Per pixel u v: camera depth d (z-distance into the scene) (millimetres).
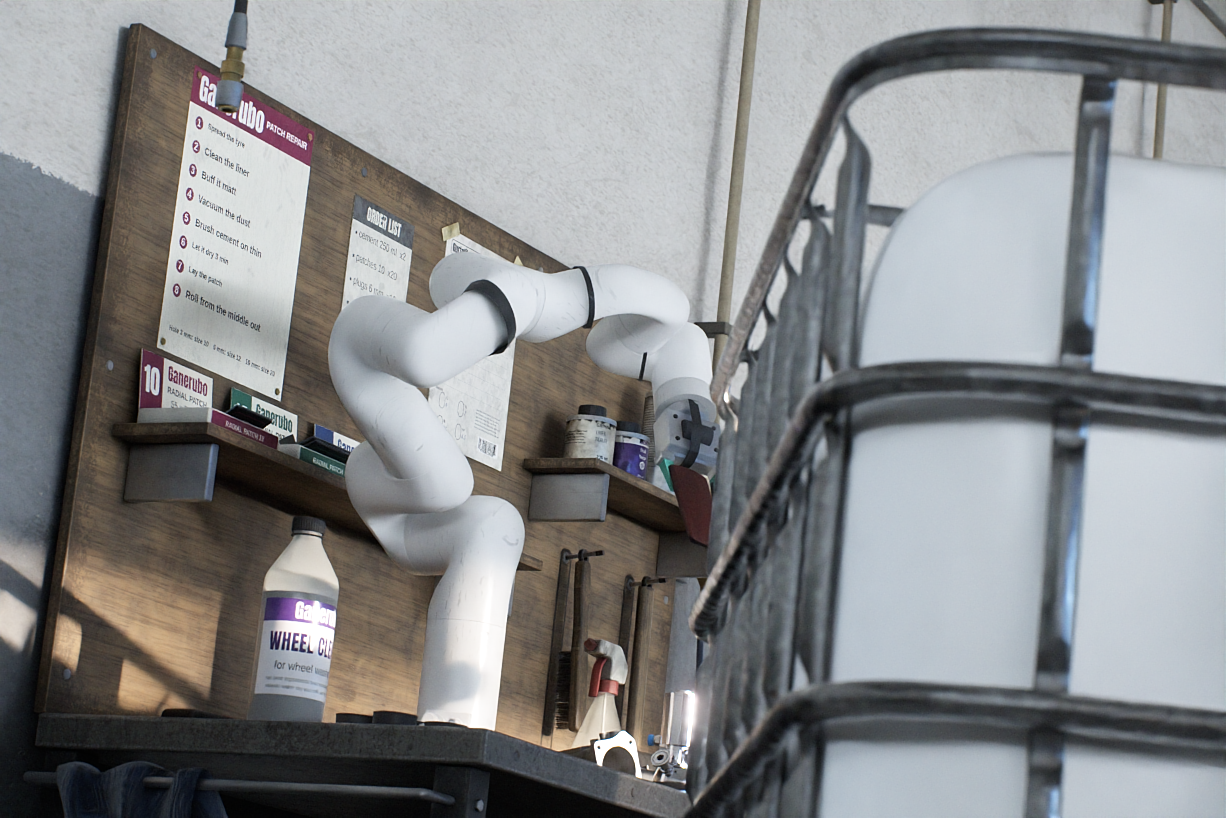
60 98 4039
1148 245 2262
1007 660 2194
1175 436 2228
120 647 4074
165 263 4165
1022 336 2242
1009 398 2205
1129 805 2175
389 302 3985
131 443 4099
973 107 6469
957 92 6402
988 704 2150
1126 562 2208
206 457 4038
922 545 2234
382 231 4591
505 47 4947
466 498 4088
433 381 3935
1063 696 2154
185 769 3761
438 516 4137
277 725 3789
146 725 3874
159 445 4076
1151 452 2225
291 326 4401
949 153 6364
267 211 4356
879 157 6088
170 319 4171
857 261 2363
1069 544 2185
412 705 4641
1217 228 2274
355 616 4521
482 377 4813
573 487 4896
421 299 4678
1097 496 2217
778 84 5733
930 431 2251
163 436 4038
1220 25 7689
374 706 4558
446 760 3676
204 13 4296
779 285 5724
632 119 5281
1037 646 2181
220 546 4256
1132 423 2229
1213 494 2222
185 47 4260
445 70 4800
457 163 4825
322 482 4215
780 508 2659
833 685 2206
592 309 4095
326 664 3895
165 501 4060
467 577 4094
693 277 5451
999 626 2200
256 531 4325
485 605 4094
